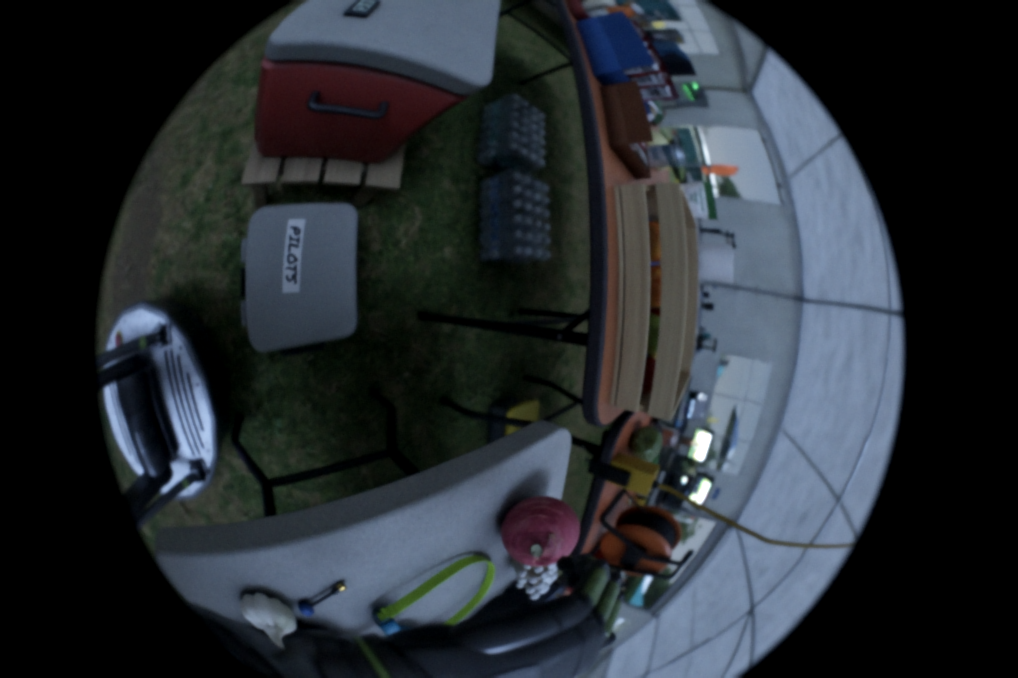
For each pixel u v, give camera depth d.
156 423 0.170
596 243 0.396
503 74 0.976
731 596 1.172
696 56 0.894
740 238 1.979
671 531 0.570
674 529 0.579
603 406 0.463
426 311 1.014
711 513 0.360
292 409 0.688
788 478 1.322
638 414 0.682
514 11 0.809
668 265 0.362
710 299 2.423
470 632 0.065
